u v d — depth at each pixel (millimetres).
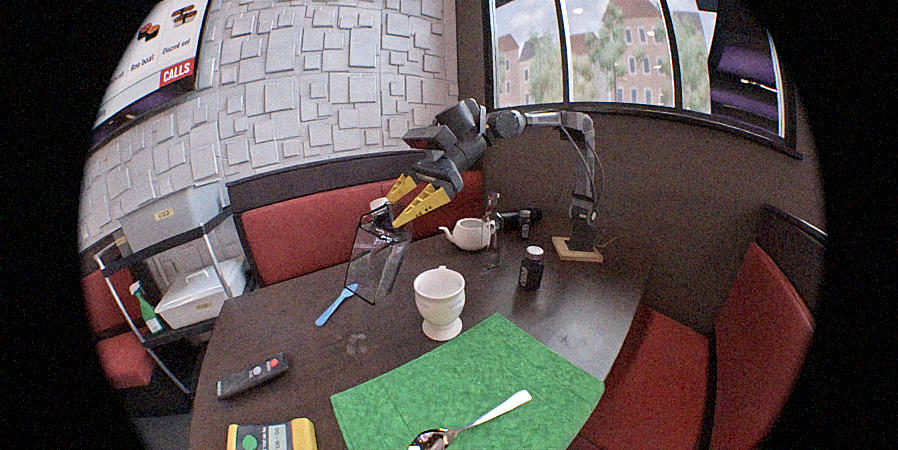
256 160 804
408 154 1116
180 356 473
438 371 301
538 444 176
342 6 717
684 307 562
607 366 268
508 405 230
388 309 446
